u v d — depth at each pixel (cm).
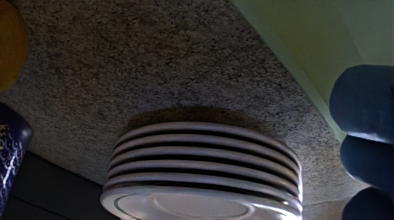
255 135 16.2
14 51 11.3
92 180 34.6
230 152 15.1
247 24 12.2
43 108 20.7
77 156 28.2
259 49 13.3
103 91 17.8
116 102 18.6
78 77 16.8
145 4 11.9
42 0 12.0
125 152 17.1
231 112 18.0
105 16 12.7
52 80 17.4
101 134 22.9
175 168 15.5
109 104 18.9
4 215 24.9
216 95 16.7
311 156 21.9
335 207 34.0
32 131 24.2
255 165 15.9
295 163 18.6
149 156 16.6
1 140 17.6
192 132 17.0
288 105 16.7
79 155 27.8
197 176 14.3
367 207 5.6
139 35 13.5
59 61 15.7
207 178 14.2
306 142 20.1
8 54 11.0
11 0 12.0
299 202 16.6
